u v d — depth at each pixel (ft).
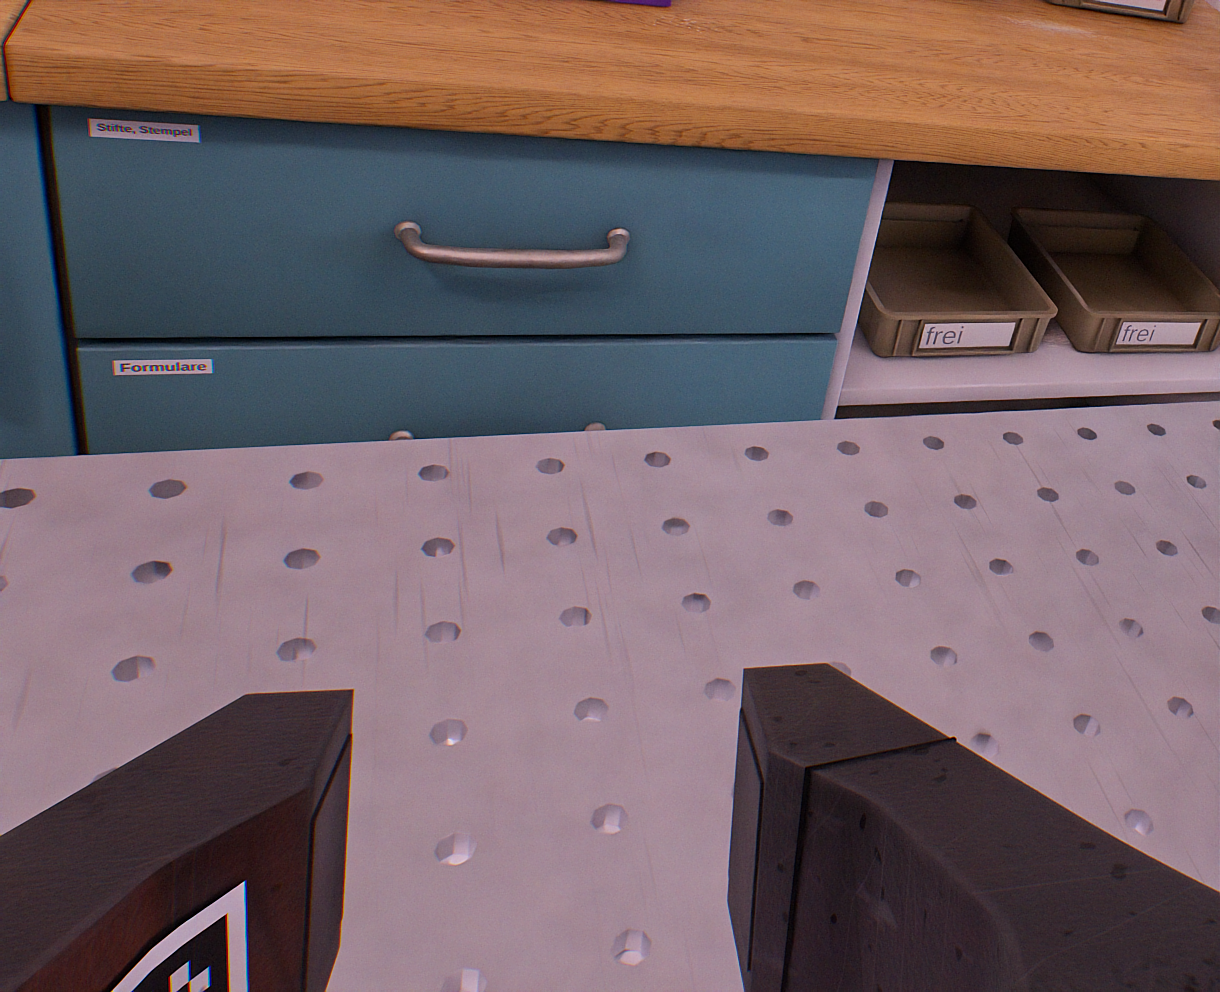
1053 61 3.511
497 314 2.767
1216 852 1.656
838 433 2.222
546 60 2.589
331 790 0.347
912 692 1.753
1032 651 1.885
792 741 0.369
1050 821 0.332
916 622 1.872
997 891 0.296
